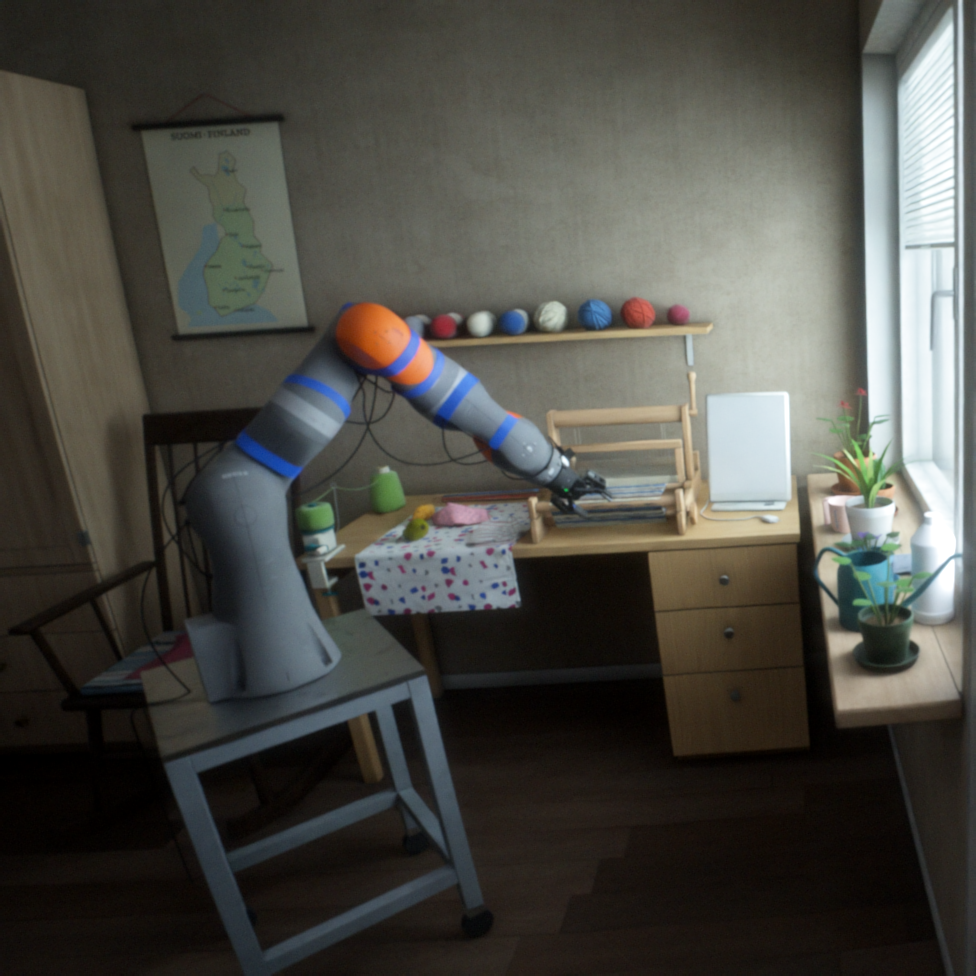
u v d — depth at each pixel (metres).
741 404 2.492
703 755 2.514
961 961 1.560
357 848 2.048
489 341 2.417
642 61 2.446
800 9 2.480
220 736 1.331
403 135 2.381
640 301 2.528
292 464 1.529
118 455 2.312
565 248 2.563
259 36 2.226
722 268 2.665
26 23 2.090
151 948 1.670
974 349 1.184
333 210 2.403
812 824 2.222
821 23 2.502
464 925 1.753
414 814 1.890
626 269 2.614
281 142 2.320
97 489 2.222
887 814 2.266
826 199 2.659
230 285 2.400
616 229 2.574
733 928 1.847
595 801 2.296
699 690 2.384
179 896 1.832
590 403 2.712
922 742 1.935
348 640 1.713
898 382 2.748
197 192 2.308
